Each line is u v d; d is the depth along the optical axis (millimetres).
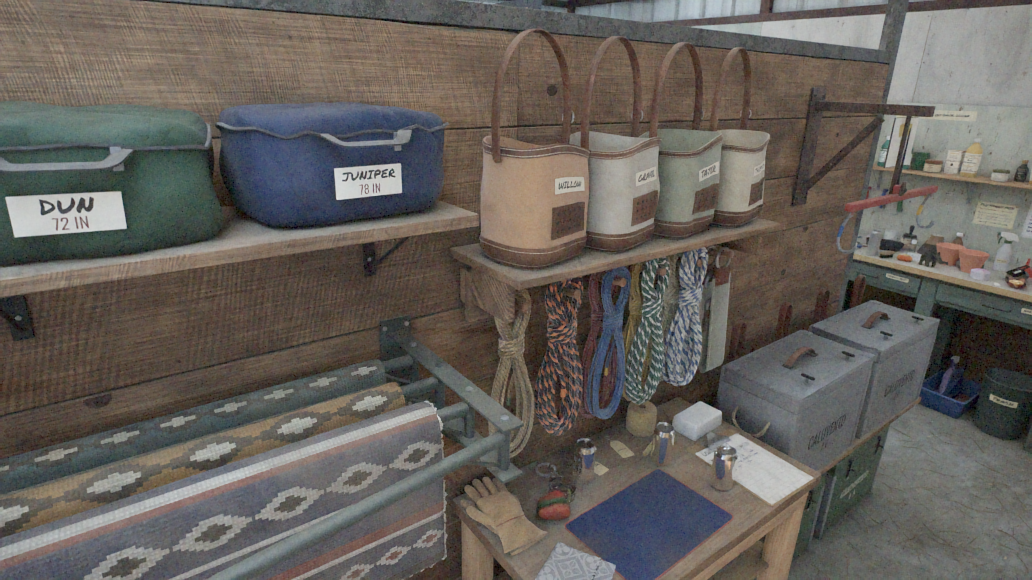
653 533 1512
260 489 867
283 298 1189
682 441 1911
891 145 1949
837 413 2085
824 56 2153
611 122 1603
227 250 817
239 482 856
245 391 1194
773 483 1710
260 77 1051
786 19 4473
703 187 1499
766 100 2012
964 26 3586
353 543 986
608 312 1536
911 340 2360
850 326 2419
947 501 2817
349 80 1148
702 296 1871
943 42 3687
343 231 918
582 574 1378
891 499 2823
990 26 3483
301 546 773
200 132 839
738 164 1574
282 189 869
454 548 1694
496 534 1501
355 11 1115
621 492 1663
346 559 986
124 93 938
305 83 1100
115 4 900
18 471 889
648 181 1369
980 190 3647
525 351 1645
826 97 2248
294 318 1215
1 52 838
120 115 763
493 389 1428
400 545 1051
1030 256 3500
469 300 1359
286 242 864
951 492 2881
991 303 3235
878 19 3963
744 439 1921
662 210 1489
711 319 1843
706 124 1850
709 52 1766
